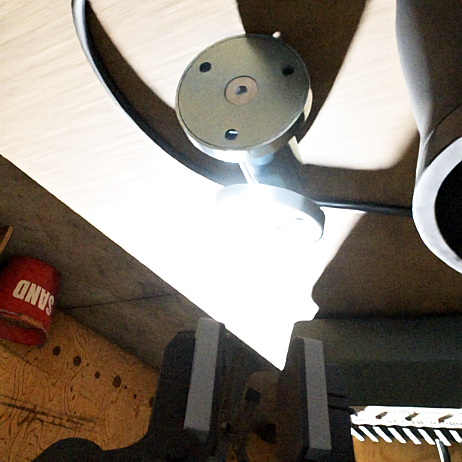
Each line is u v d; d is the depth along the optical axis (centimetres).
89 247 238.8
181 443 13.0
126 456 13.2
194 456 13.0
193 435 13.4
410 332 38.2
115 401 313.1
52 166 33.8
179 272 41.1
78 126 30.5
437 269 35.0
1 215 231.2
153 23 24.4
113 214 36.7
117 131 30.3
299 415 15.0
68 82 28.1
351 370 39.1
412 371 37.4
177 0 23.3
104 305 281.6
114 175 33.4
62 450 12.3
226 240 36.7
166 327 288.9
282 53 23.2
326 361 39.7
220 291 42.2
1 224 237.0
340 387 16.5
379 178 29.5
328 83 25.2
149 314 280.3
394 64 23.8
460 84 13.9
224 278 40.6
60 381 289.4
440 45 15.1
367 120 26.5
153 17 24.1
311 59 24.4
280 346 47.9
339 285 38.5
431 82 15.4
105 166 32.9
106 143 31.2
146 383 330.7
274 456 411.1
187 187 33.0
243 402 358.0
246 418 269.8
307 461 14.4
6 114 30.8
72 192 35.5
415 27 16.3
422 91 16.0
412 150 27.5
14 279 247.7
